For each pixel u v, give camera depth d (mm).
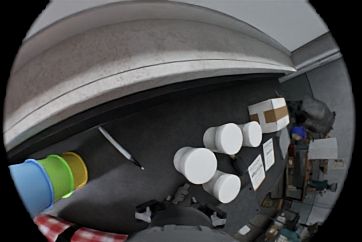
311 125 721
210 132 303
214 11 171
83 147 217
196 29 185
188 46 168
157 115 294
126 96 199
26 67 61
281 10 146
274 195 1804
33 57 68
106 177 226
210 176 225
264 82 519
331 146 359
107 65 121
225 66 188
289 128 586
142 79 135
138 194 245
